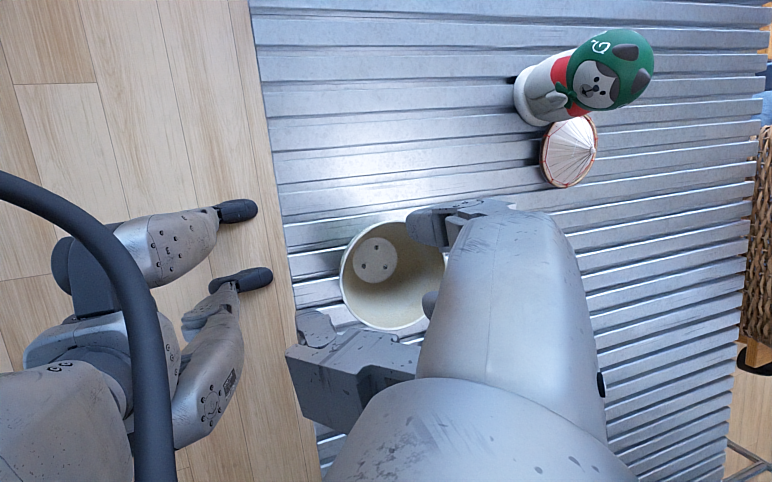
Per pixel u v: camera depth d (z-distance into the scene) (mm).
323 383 105
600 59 268
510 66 361
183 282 1047
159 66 947
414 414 52
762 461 1847
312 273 333
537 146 386
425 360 75
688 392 542
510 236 96
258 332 1138
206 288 1069
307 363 107
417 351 99
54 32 871
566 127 370
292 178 313
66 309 969
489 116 362
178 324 1061
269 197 1083
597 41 272
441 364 70
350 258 328
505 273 82
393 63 324
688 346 519
